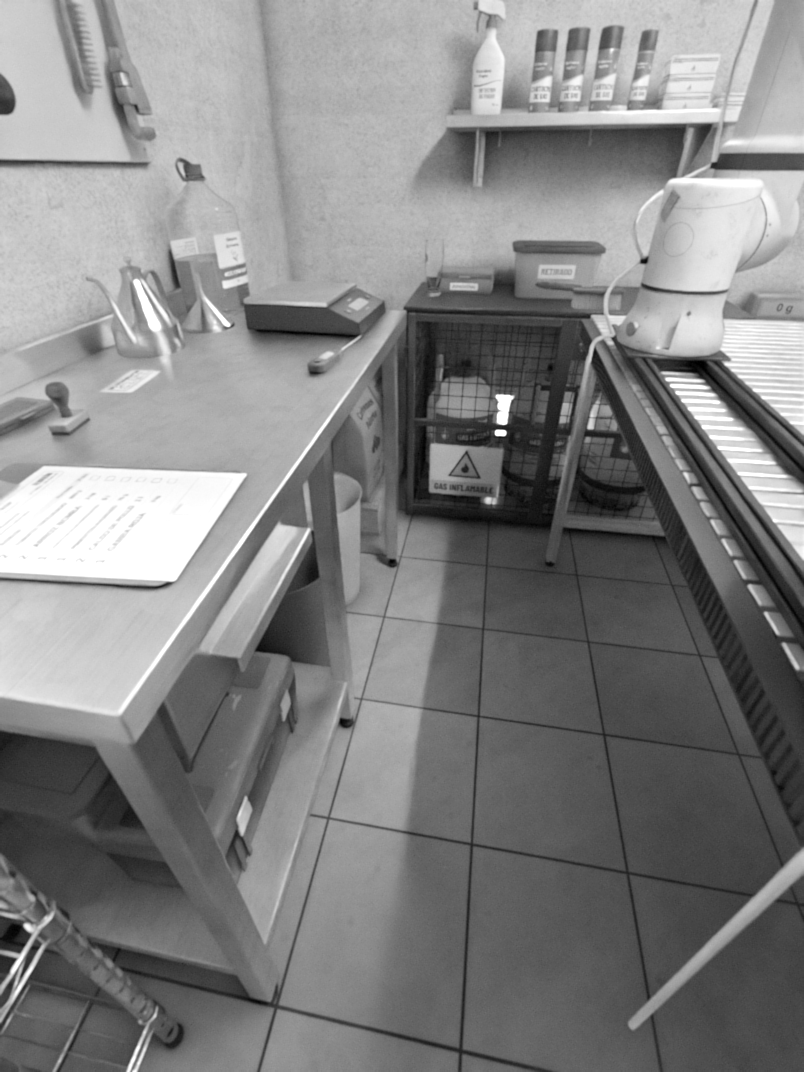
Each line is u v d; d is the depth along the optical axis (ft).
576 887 3.476
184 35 4.350
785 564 1.579
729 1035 2.879
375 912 3.366
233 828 2.757
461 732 4.439
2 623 1.461
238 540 1.783
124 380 3.133
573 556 6.447
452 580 6.084
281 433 2.507
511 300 5.825
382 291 7.022
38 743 3.035
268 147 6.060
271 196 6.261
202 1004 3.001
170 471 2.170
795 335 4.116
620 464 6.565
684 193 2.901
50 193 3.216
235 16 5.095
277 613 4.079
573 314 5.357
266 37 5.702
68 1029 2.917
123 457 2.306
